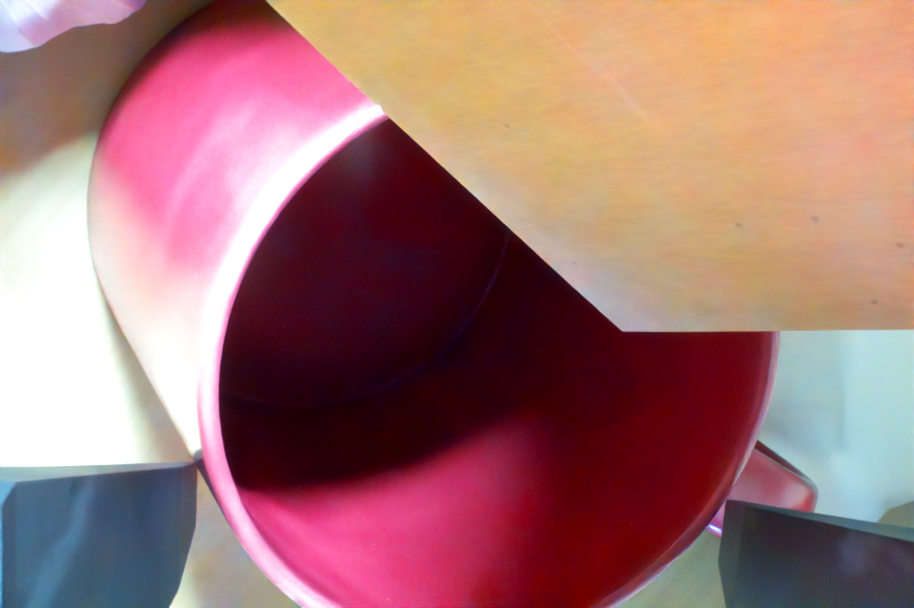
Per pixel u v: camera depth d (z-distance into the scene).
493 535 0.268
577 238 0.168
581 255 0.171
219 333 0.213
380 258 0.319
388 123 0.312
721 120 0.138
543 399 0.294
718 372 0.253
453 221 0.322
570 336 0.297
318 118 0.218
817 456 0.317
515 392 0.302
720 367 0.252
